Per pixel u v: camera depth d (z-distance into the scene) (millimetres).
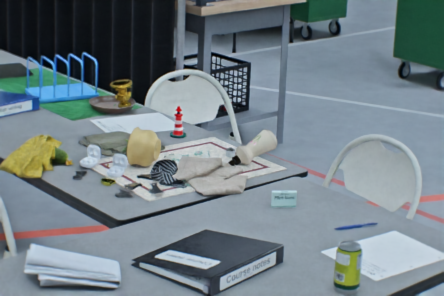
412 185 3622
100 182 3387
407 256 2931
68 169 3488
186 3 5588
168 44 5551
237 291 2691
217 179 3410
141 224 3078
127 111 4130
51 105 4164
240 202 3272
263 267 2802
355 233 3075
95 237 2975
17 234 4832
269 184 3431
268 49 8462
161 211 3188
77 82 4496
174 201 3259
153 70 5598
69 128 3900
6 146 3681
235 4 5644
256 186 3423
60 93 4260
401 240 3036
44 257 2663
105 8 5872
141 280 2729
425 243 3022
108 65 5968
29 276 2720
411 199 3599
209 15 5610
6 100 4049
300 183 3450
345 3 8959
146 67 5712
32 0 6398
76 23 6038
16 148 3665
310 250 2950
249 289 2705
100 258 2760
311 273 2808
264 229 3079
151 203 3235
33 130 3861
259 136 3579
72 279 2657
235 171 3471
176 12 5763
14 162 3467
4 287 2653
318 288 2724
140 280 2729
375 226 3130
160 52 5565
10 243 3402
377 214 3220
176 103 4503
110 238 2973
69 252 2743
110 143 3710
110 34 5912
